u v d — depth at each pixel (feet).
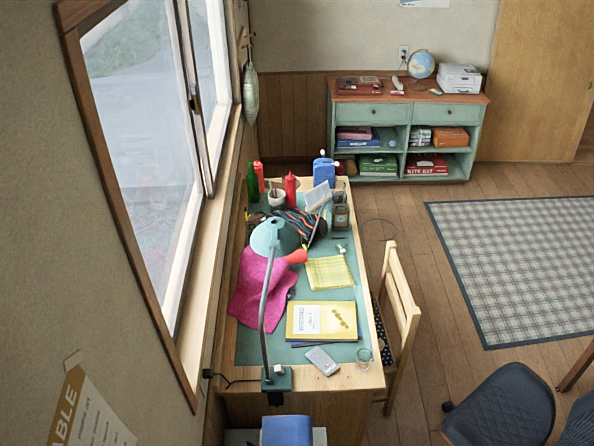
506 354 7.745
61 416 1.572
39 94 1.514
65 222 1.745
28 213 1.460
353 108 10.171
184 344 4.198
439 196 11.420
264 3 9.772
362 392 4.959
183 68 4.718
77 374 1.755
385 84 10.607
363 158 11.700
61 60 1.668
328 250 6.437
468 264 9.517
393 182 11.737
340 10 9.920
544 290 8.852
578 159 12.867
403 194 11.503
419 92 10.259
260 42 10.404
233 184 7.111
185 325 4.372
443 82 10.253
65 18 1.612
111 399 2.091
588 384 7.089
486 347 7.874
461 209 10.972
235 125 7.508
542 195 11.421
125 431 2.200
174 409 3.210
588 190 11.600
